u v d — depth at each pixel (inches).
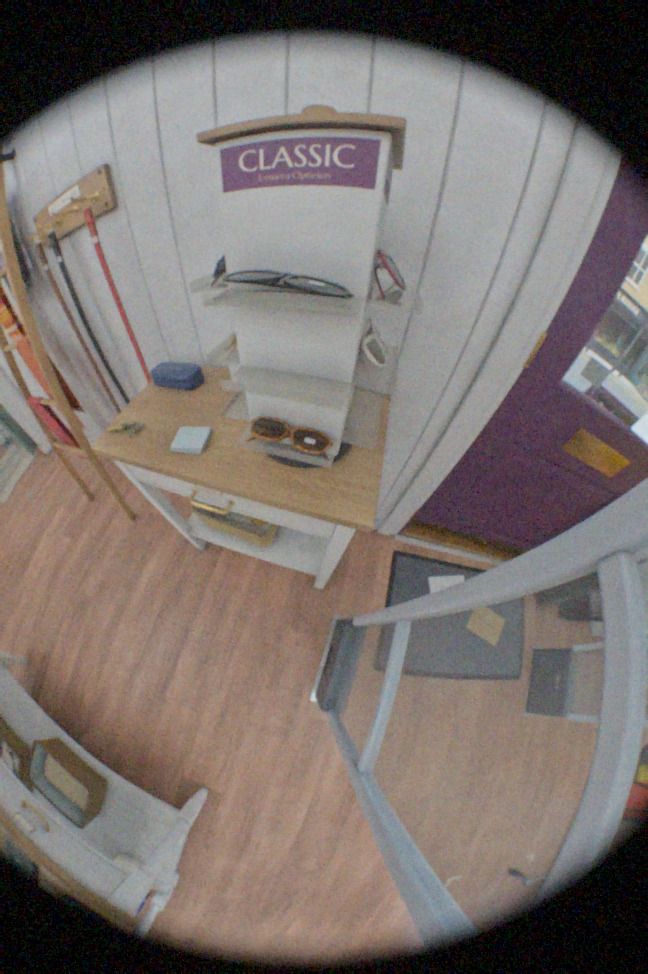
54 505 50.19
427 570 45.70
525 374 16.18
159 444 19.58
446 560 46.94
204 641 38.25
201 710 31.81
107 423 44.88
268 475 18.12
